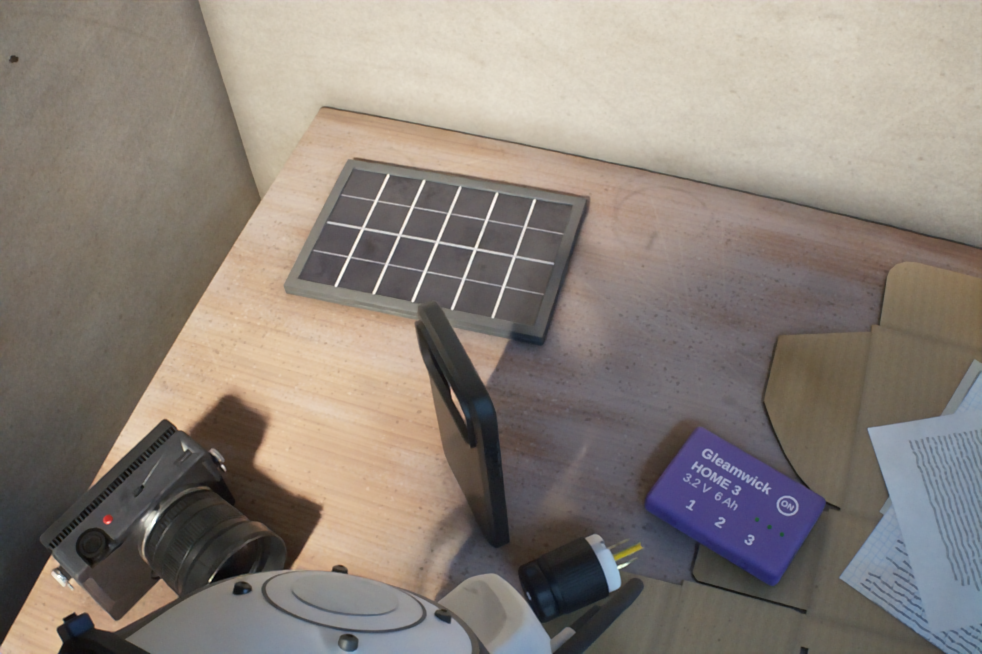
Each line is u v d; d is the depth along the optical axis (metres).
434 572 0.657
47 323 0.786
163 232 0.916
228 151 0.987
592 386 0.728
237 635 0.202
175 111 0.885
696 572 0.639
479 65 0.824
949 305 0.739
